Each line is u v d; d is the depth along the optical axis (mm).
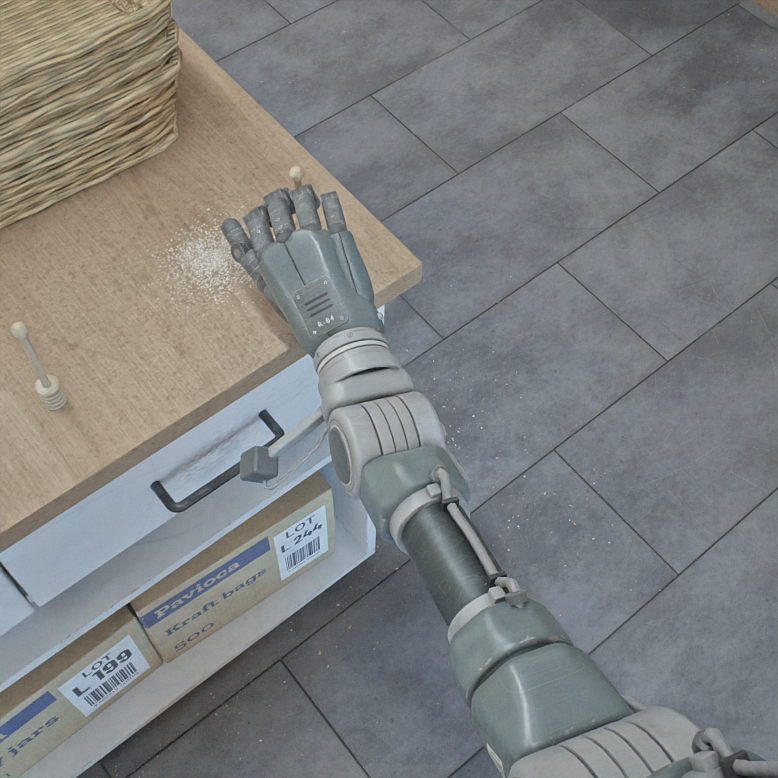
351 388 735
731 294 1971
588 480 1754
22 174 890
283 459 1231
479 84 2264
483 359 1880
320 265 765
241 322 887
